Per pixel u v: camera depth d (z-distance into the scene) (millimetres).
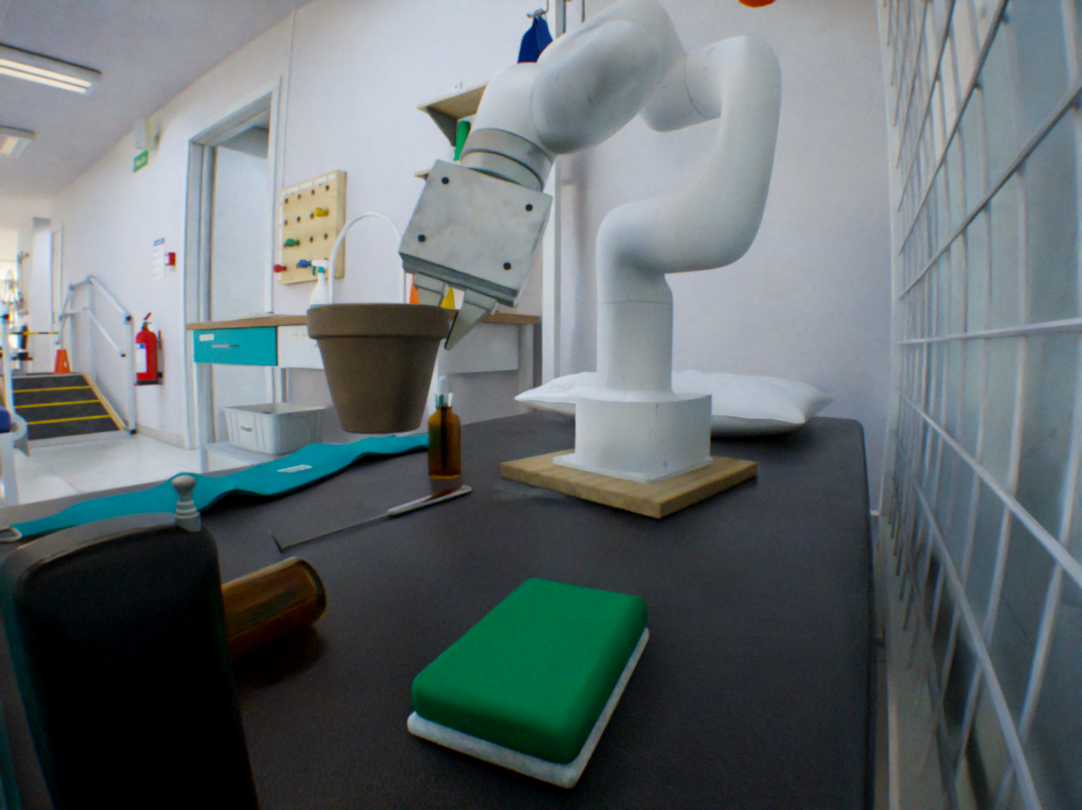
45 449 3036
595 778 161
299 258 2366
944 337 497
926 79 587
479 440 799
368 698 203
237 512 435
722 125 468
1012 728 203
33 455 2847
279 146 2523
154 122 3447
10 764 119
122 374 3929
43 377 3894
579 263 1667
